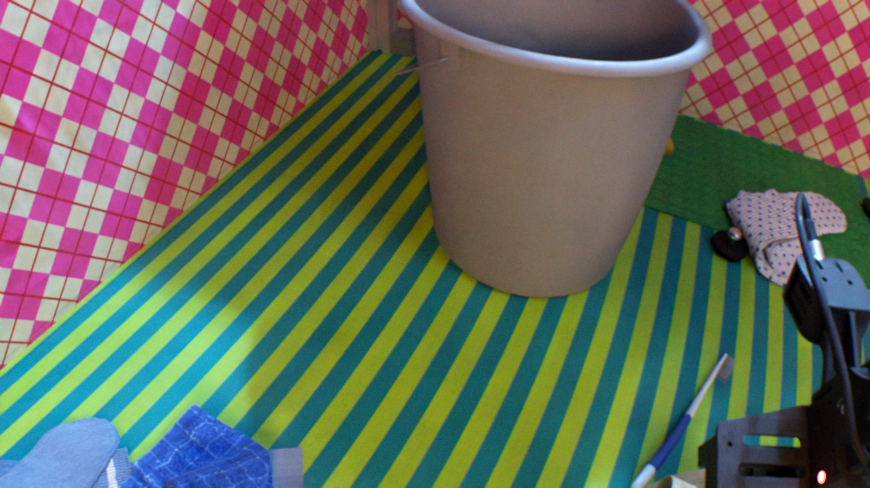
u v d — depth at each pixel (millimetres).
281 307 626
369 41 1030
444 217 594
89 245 676
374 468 467
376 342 566
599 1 547
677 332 477
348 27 966
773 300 461
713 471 218
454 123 504
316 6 877
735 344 444
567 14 583
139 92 665
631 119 400
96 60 608
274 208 752
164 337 626
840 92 522
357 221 704
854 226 482
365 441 488
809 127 582
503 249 534
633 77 365
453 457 456
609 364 477
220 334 614
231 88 781
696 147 668
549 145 438
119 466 509
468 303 576
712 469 220
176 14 671
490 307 565
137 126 678
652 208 608
